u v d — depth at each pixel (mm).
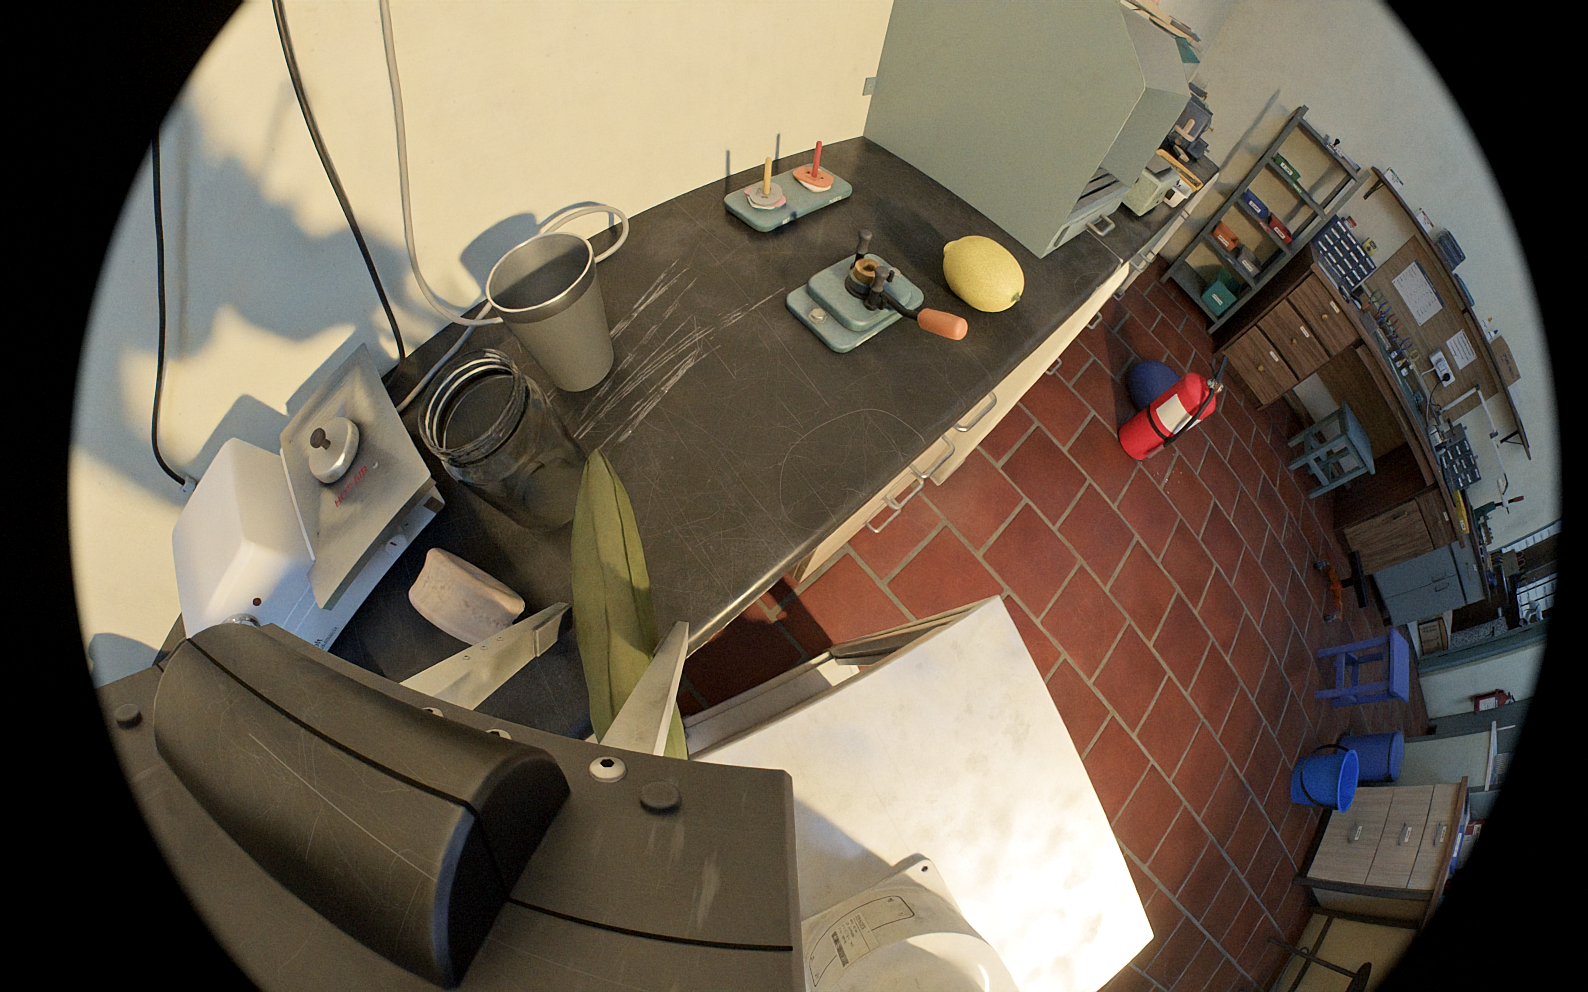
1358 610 1395
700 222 458
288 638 56
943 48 395
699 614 310
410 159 219
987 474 1319
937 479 1278
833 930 216
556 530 316
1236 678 1168
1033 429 1412
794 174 478
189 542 121
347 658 243
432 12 136
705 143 435
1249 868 872
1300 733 1100
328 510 204
